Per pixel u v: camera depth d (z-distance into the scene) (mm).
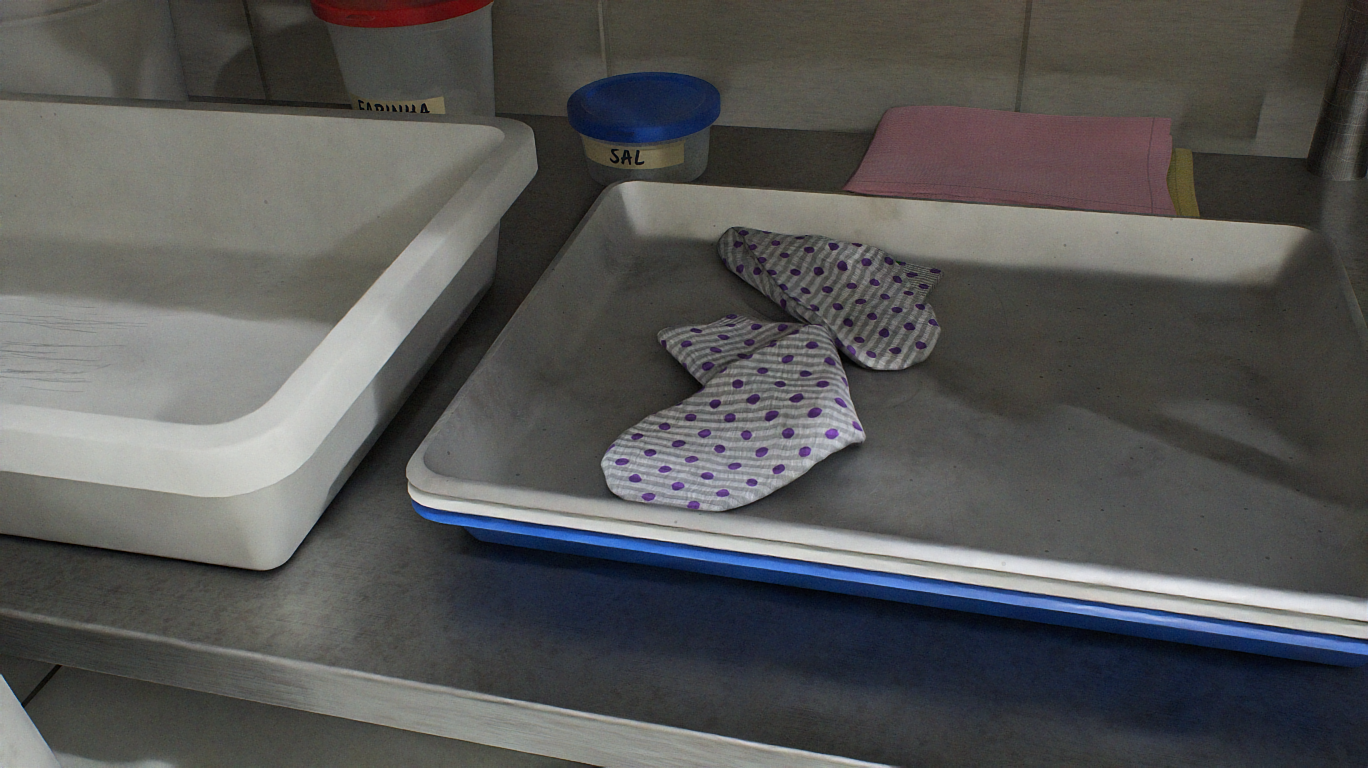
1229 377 609
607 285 711
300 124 756
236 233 798
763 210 741
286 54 1086
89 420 488
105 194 811
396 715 504
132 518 539
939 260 718
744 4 956
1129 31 894
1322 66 874
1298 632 446
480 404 578
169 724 741
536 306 642
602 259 718
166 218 806
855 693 477
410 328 579
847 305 663
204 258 801
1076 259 700
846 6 937
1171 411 588
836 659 492
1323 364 595
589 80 1025
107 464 484
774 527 483
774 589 527
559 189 874
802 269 679
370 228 772
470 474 558
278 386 670
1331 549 504
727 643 502
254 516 521
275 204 782
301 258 791
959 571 470
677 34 983
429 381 674
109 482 490
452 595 533
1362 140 811
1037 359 630
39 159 813
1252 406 588
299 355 696
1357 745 446
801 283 671
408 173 751
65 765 719
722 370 605
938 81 950
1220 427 575
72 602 540
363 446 607
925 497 543
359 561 554
